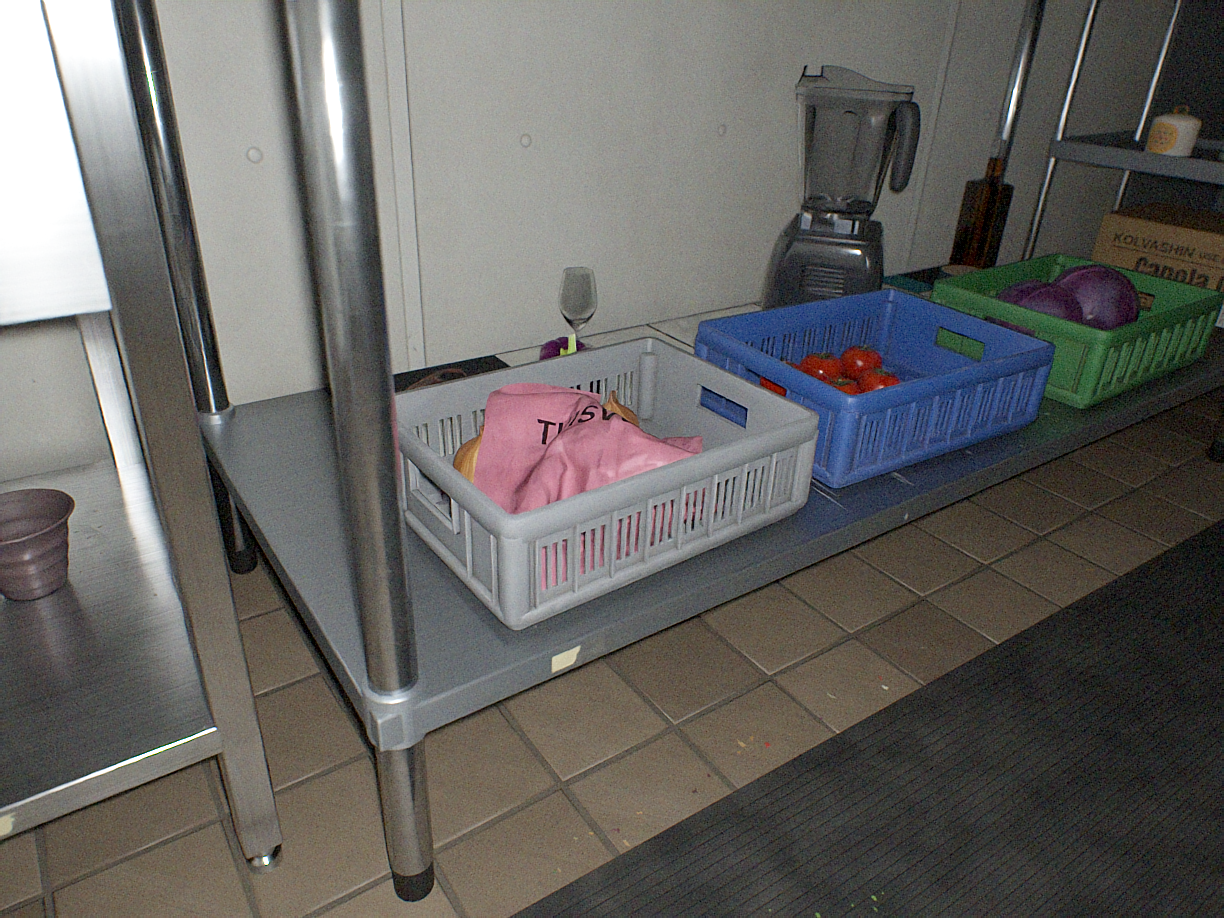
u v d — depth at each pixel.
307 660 1.104
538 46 1.287
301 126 0.496
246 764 0.768
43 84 0.482
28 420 1.095
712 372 1.049
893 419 1.042
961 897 0.836
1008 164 2.096
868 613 1.237
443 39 1.203
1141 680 1.125
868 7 1.633
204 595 0.679
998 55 1.909
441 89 1.229
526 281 1.439
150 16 0.926
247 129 1.107
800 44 1.574
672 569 0.882
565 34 1.304
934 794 0.946
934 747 1.007
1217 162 1.775
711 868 0.854
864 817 0.916
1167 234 1.945
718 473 0.858
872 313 1.376
